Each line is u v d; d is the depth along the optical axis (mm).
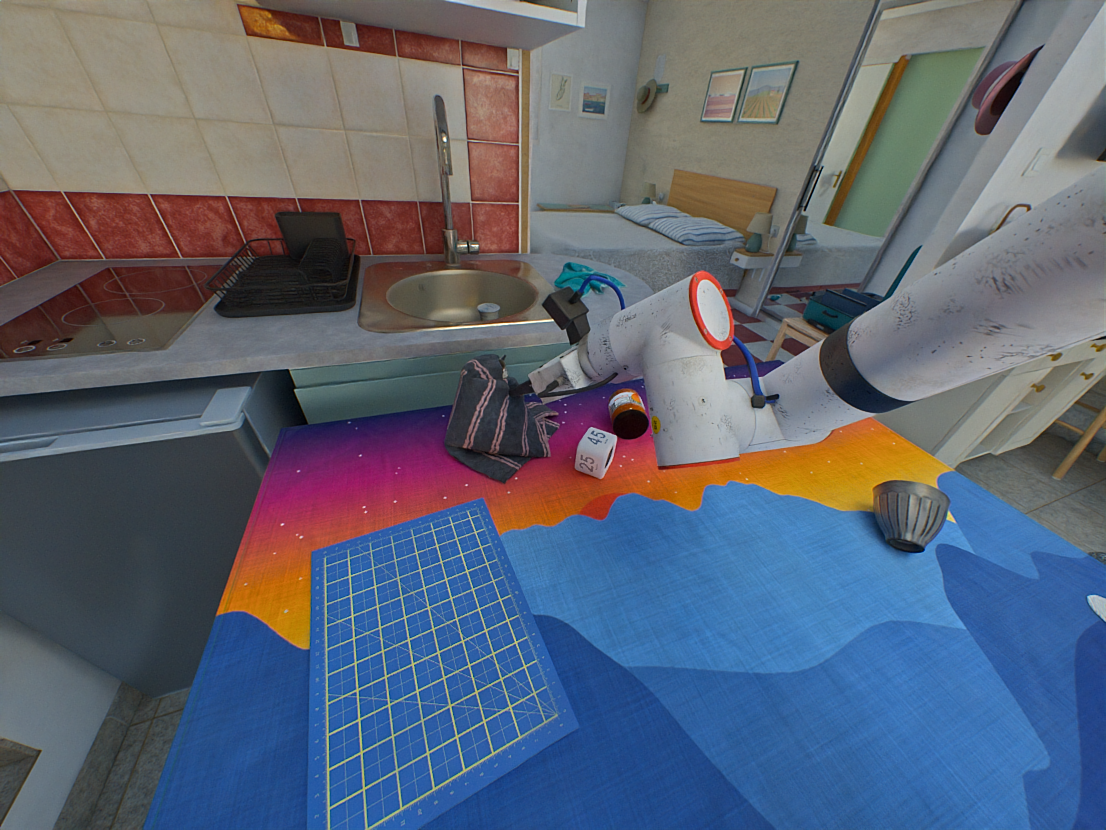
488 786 318
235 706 347
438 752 330
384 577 451
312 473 574
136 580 740
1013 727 380
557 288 1082
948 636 449
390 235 1173
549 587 460
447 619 418
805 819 317
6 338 650
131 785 857
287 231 981
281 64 893
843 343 288
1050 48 1135
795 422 349
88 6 761
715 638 427
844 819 318
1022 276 193
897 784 339
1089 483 1973
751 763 343
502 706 360
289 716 344
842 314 1948
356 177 1063
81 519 634
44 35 763
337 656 382
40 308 744
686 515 565
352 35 889
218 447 642
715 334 358
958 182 2136
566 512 552
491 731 344
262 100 916
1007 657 435
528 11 718
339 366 725
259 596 426
